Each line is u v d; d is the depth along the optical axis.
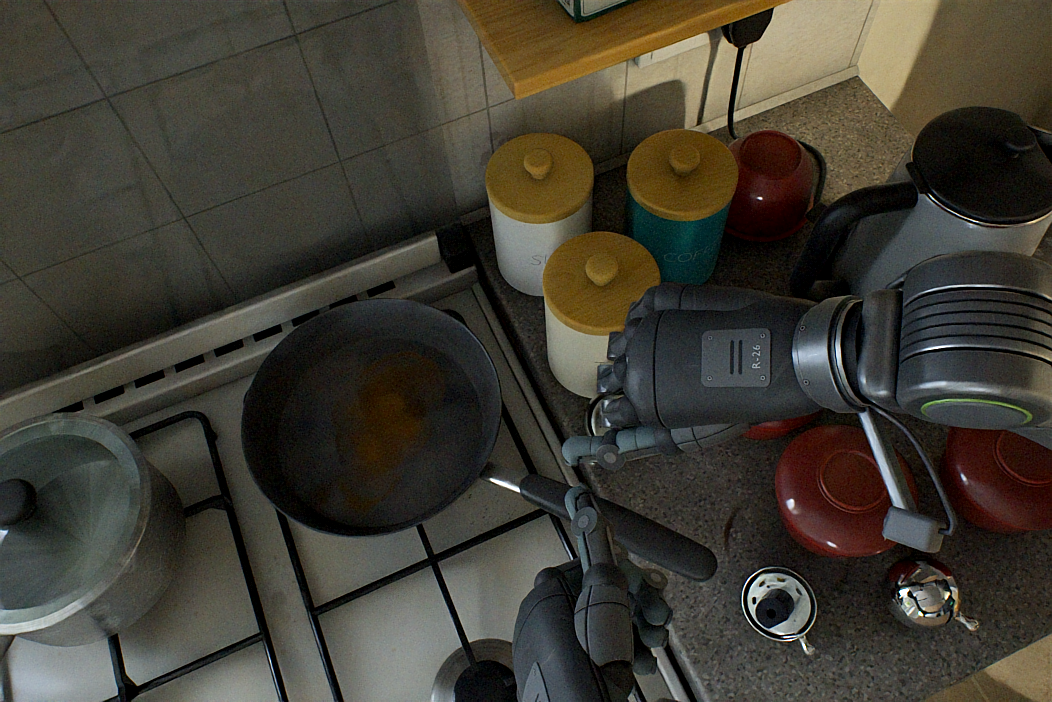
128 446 0.735
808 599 0.702
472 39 0.761
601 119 0.921
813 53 0.979
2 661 0.791
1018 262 0.412
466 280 0.945
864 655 0.721
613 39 0.650
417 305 0.849
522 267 0.865
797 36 0.942
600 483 0.805
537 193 0.797
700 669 0.722
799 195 0.863
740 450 0.813
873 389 0.452
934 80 1.149
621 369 0.542
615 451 0.565
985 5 1.056
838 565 0.757
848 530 0.684
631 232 0.849
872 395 0.454
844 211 0.699
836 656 0.722
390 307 0.857
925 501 0.781
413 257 0.902
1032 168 0.677
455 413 0.834
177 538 0.771
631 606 0.550
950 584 0.684
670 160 0.786
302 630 0.790
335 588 0.807
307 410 0.845
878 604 0.740
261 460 0.795
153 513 0.725
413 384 0.852
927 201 0.689
